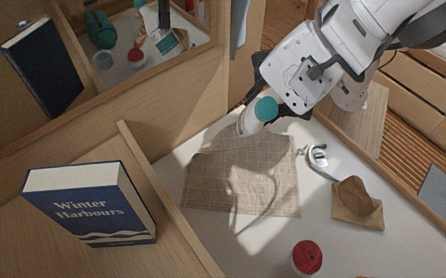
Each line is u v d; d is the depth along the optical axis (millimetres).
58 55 308
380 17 233
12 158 351
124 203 248
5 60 265
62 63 318
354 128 910
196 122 659
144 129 537
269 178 606
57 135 390
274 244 510
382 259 490
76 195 224
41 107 331
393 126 1808
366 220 524
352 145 659
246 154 646
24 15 253
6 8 238
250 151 653
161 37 412
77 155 445
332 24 224
